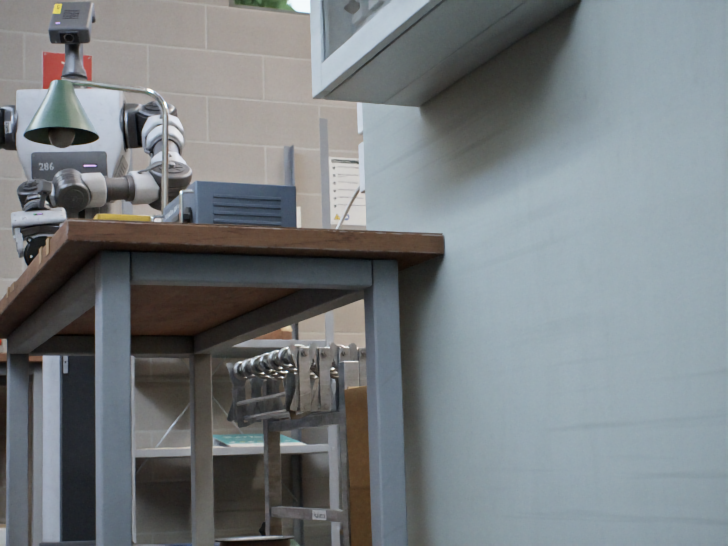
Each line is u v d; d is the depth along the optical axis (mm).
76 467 3194
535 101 1556
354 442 2506
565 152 1488
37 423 4327
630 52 1367
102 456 1615
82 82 2676
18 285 2035
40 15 5156
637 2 1356
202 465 2696
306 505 5293
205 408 2716
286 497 5265
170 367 5157
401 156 1934
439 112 1811
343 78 1725
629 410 1354
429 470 1818
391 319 1793
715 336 1222
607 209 1402
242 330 2384
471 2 1457
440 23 1523
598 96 1424
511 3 1464
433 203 1824
